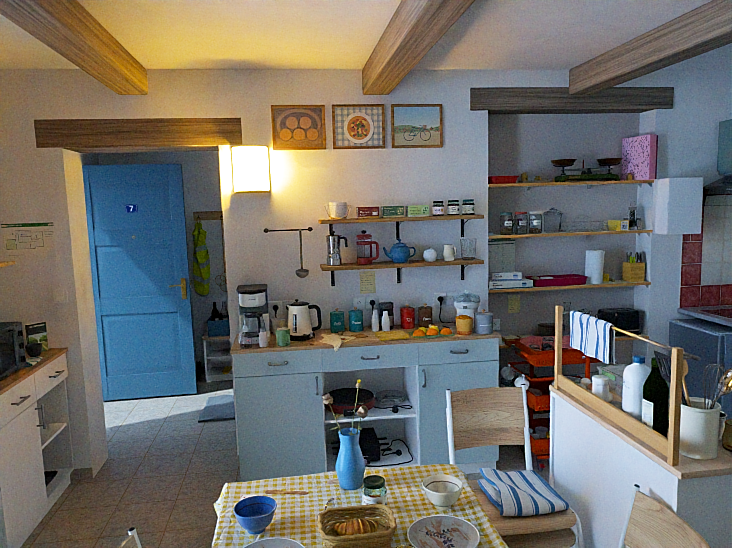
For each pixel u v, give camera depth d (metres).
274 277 3.712
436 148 3.750
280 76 3.565
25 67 3.334
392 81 3.264
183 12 2.489
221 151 3.573
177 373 5.270
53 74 3.392
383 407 3.636
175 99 3.499
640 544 1.735
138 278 5.113
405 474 2.027
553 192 4.082
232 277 3.676
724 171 3.960
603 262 4.085
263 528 1.674
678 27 2.743
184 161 5.741
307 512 1.799
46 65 3.303
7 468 2.772
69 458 3.627
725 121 3.909
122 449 4.154
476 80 3.731
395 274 3.817
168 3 2.376
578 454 2.243
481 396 2.536
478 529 1.679
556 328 2.357
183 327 5.229
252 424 3.350
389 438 3.934
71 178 3.575
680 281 4.096
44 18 2.063
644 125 4.050
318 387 3.376
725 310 3.979
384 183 3.733
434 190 3.783
